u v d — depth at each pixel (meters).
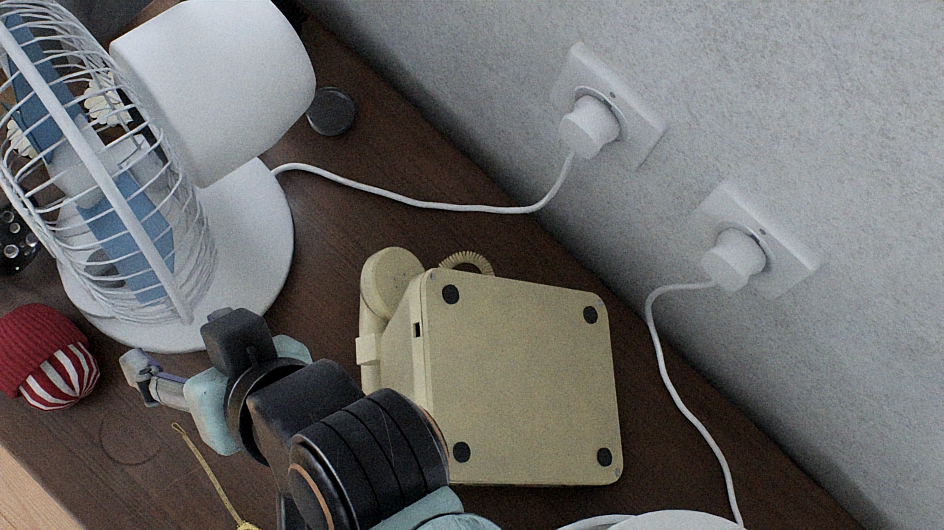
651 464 0.966
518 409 0.875
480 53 0.915
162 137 0.674
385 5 0.979
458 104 1.018
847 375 0.860
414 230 0.996
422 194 1.005
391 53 1.044
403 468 0.434
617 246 0.991
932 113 0.592
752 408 1.032
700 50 0.698
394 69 1.066
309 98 0.762
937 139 0.603
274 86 0.731
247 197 0.961
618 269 1.025
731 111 0.721
